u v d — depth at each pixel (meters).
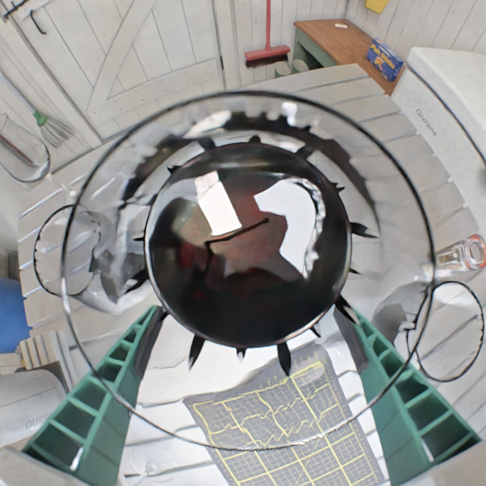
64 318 0.349
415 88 0.469
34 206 0.418
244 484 0.262
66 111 1.041
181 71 1.180
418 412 0.055
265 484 0.261
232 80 1.354
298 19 1.057
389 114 0.447
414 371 0.059
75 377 0.313
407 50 0.842
